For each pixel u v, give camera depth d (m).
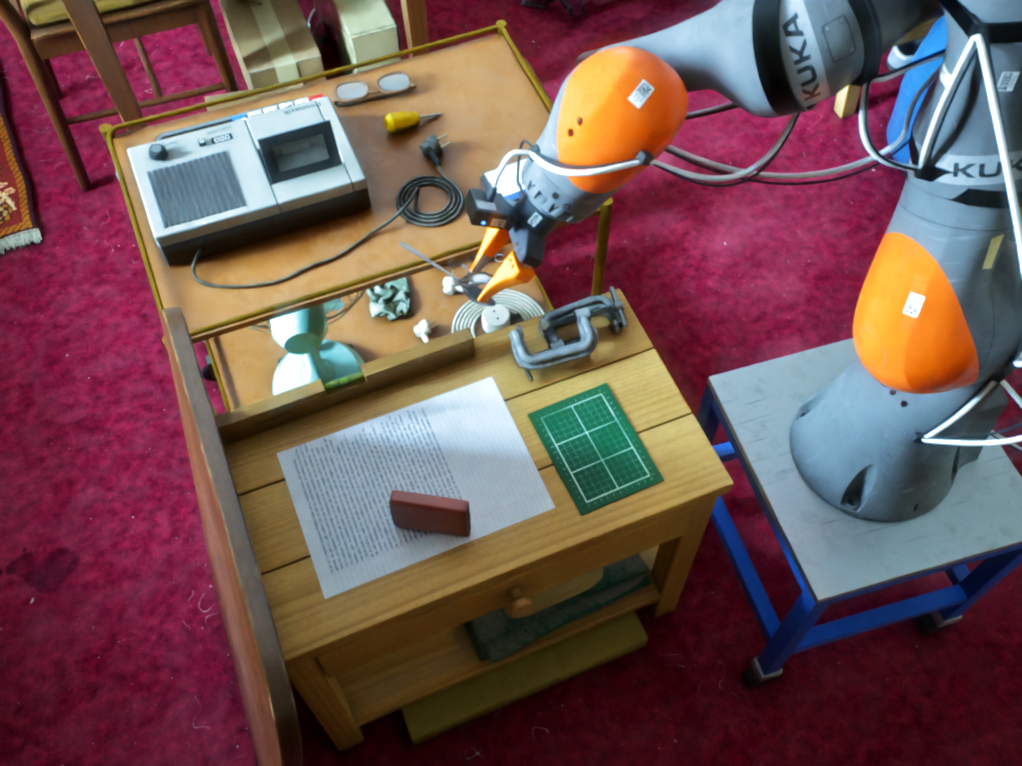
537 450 1.459
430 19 2.783
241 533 1.030
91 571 1.945
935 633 1.879
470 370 1.533
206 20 2.196
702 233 2.385
